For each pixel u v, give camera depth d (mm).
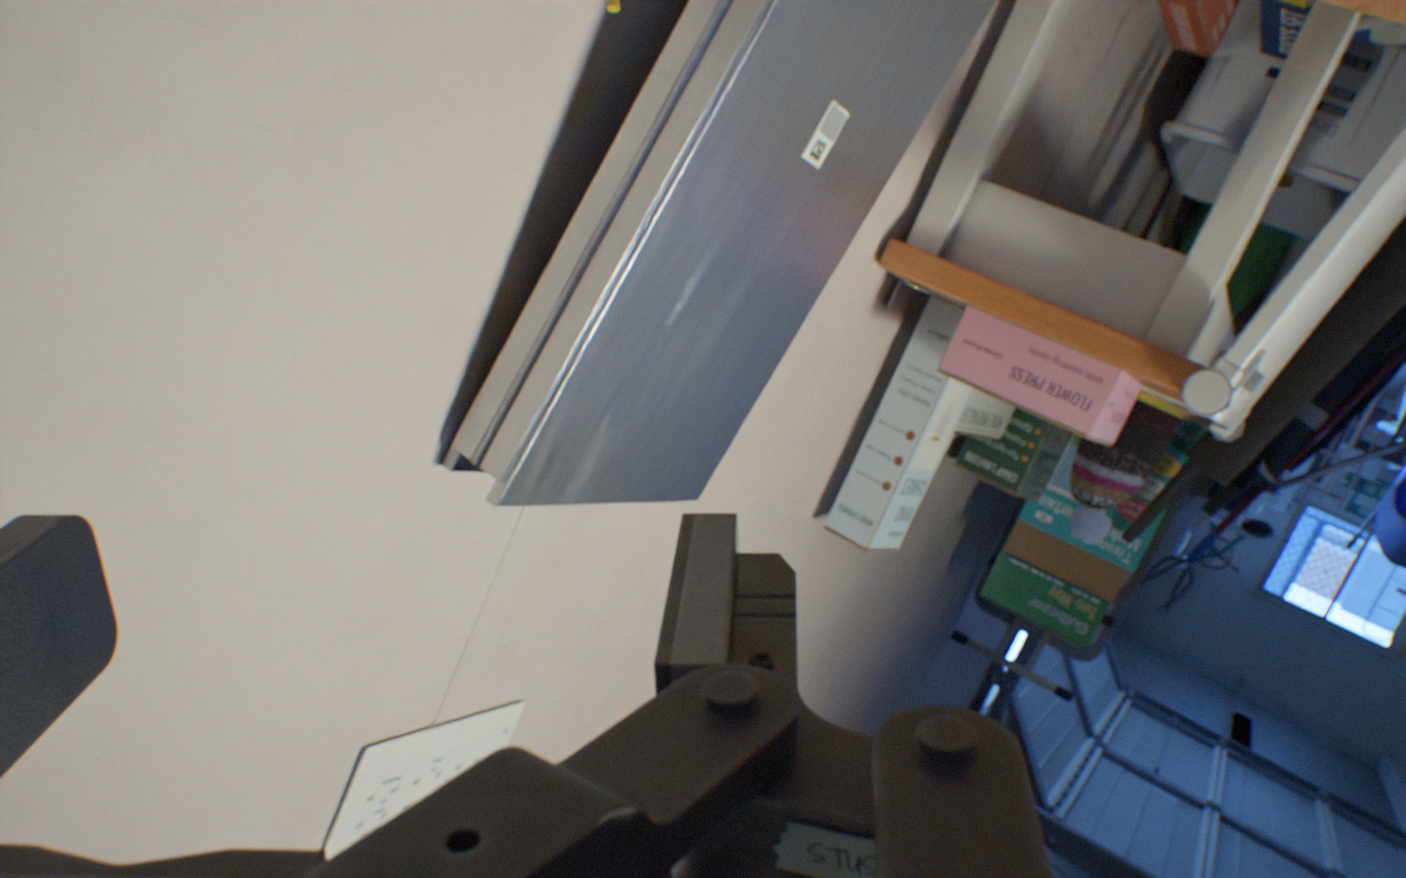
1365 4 550
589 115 879
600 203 853
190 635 769
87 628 154
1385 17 555
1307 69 1323
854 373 1641
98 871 91
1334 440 8258
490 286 870
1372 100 2158
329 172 694
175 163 606
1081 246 1444
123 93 566
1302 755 9478
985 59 1523
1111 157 2367
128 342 630
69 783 737
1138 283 1416
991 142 1472
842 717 2595
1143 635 11202
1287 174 2431
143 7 555
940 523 2552
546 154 856
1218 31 1879
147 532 700
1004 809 91
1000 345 1460
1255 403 1914
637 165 838
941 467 2328
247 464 744
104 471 654
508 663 1160
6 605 138
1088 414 1412
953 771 96
